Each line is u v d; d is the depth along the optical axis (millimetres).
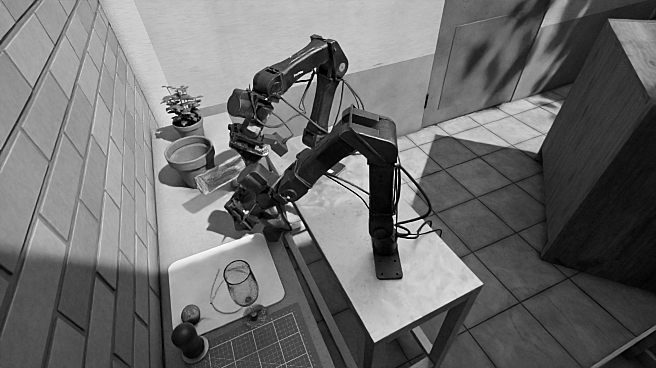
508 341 1371
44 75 625
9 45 535
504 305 1484
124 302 629
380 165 679
